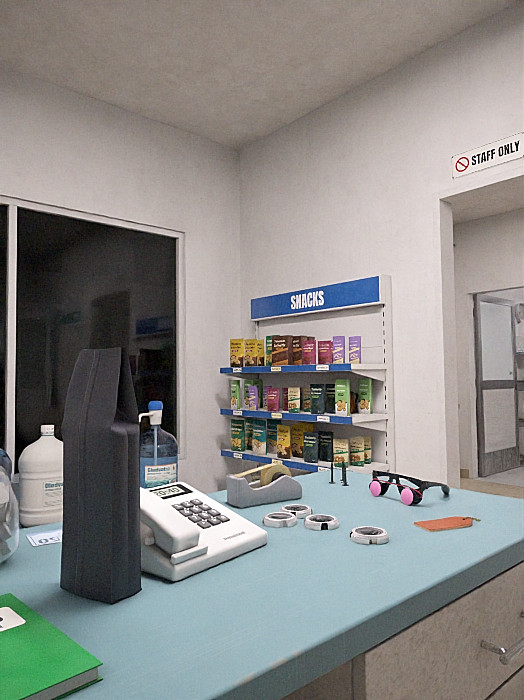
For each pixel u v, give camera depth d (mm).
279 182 3582
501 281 5523
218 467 3674
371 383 2823
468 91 2565
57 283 3039
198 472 3561
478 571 705
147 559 671
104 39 2626
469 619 688
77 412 625
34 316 2945
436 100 2695
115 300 3274
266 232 3672
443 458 2616
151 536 681
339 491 1139
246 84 3046
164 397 3476
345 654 520
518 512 949
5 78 2843
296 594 604
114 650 485
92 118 3165
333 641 509
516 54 2394
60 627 531
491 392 6060
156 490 844
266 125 3546
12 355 2825
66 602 590
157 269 3483
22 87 2901
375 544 779
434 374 2670
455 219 5751
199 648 487
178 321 3543
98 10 2419
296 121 3469
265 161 3696
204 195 3695
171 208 3509
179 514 707
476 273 5732
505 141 2420
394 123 2886
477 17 2497
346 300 2980
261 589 620
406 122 2828
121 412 623
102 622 541
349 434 3007
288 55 2775
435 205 2681
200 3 2381
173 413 3517
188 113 3372
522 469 6266
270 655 473
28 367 2912
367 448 2813
